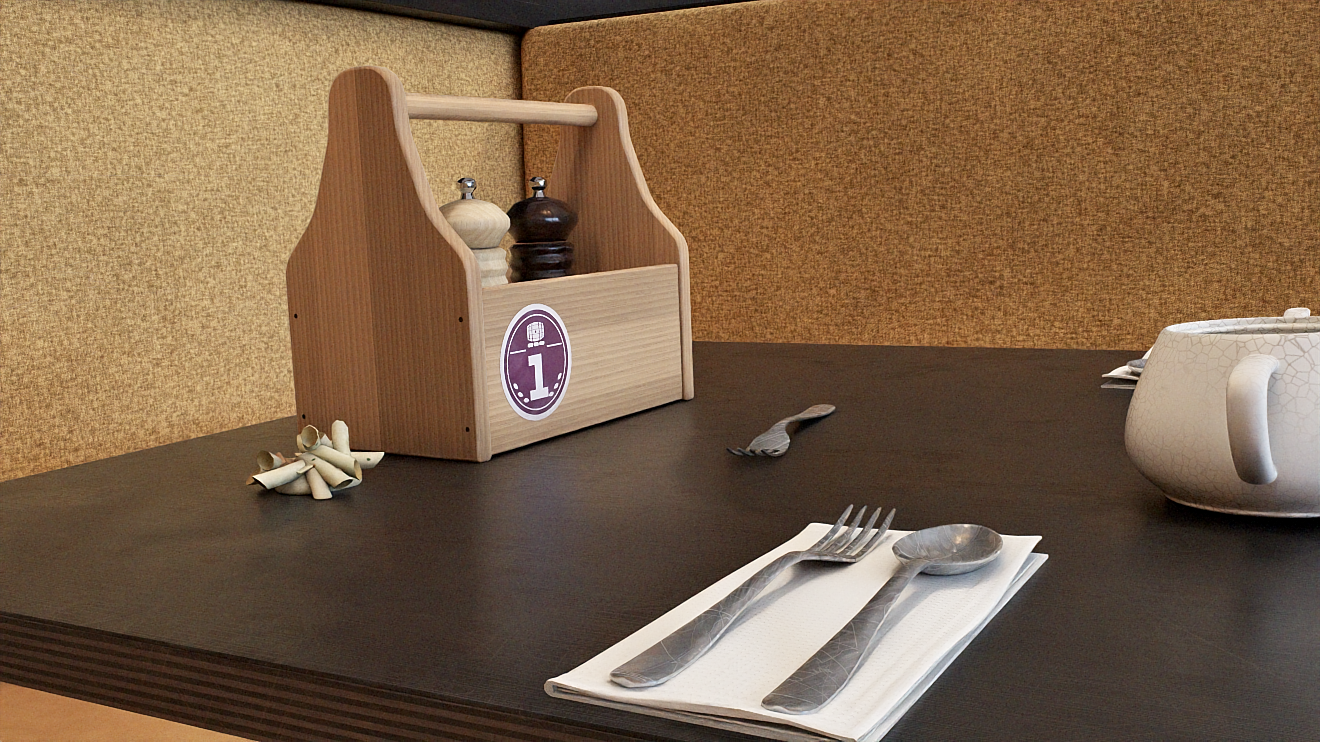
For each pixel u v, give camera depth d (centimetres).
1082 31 158.4
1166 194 155.9
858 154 173.7
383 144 76.2
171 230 143.2
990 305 168.0
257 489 71.1
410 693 40.8
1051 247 163.2
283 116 157.6
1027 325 166.1
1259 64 149.3
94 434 135.5
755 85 179.8
